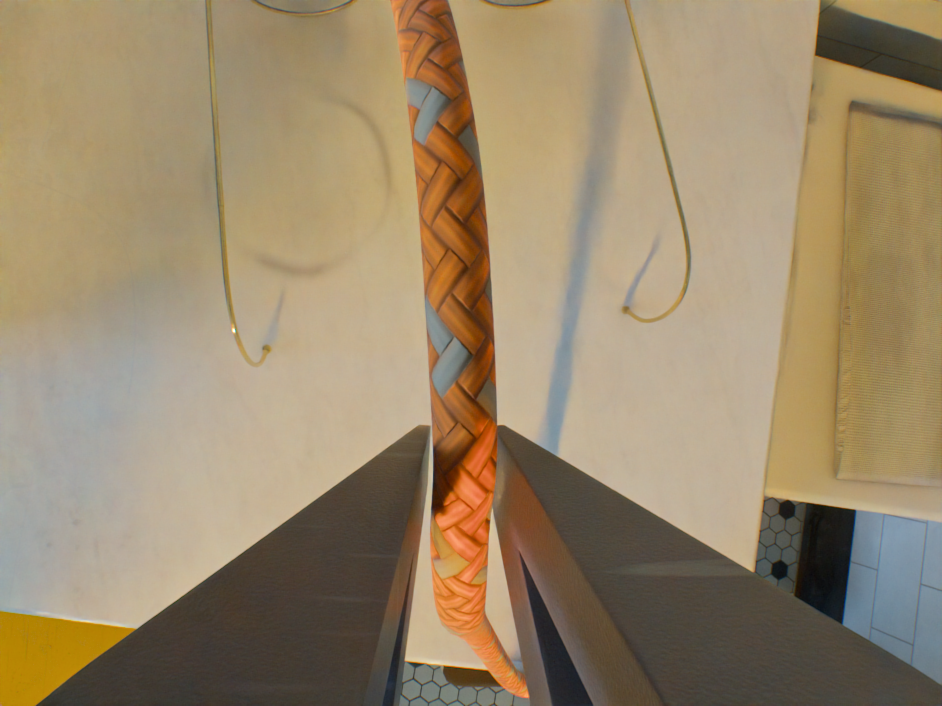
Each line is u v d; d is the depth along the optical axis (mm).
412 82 86
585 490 75
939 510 503
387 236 271
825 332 498
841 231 505
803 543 1148
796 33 306
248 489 257
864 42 592
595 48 290
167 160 260
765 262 296
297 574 57
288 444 260
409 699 1036
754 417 290
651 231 289
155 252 257
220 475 256
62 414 248
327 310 266
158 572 250
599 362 281
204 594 53
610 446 280
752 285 294
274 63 269
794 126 303
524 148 283
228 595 53
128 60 260
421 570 265
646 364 284
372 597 55
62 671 952
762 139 300
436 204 80
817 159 506
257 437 259
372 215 271
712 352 289
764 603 55
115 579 247
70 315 251
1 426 245
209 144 263
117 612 247
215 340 259
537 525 74
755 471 289
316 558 60
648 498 281
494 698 1055
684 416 285
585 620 59
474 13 283
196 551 252
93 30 259
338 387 264
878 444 486
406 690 1036
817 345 496
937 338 499
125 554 249
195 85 264
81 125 256
